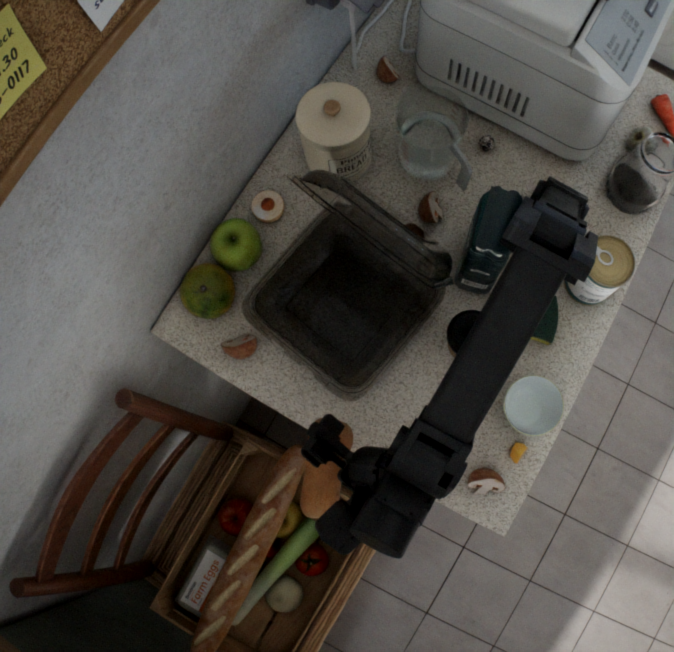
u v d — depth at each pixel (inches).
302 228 39.83
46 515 34.83
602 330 39.08
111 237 28.94
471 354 24.11
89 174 24.99
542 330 37.77
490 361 24.04
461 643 63.49
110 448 35.77
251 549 43.07
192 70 28.31
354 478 29.16
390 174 41.15
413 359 37.97
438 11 34.53
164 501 57.03
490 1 31.74
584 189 41.63
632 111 43.55
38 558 36.03
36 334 26.49
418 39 38.78
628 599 65.54
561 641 63.96
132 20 21.66
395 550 25.07
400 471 24.55
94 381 33.83
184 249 37.04
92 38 20.48
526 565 66.22
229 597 41.87
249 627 46.68
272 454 46.71
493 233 32.28
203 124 31.87
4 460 27.99
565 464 69.53
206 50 28.49
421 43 38.52
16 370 26.09
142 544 56.50
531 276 23.75
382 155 41.49
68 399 31.84
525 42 33.26
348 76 43.01
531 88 36.60
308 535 46.17
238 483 49.92
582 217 35.95
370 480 28.26
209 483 50.11
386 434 36.67
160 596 43.27
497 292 23.96
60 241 25.23
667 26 77.76
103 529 38.83
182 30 25.90
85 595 45.38
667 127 42.90
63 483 35.37
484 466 36.45
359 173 40.19
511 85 37.33
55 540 33.59
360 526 25.36
